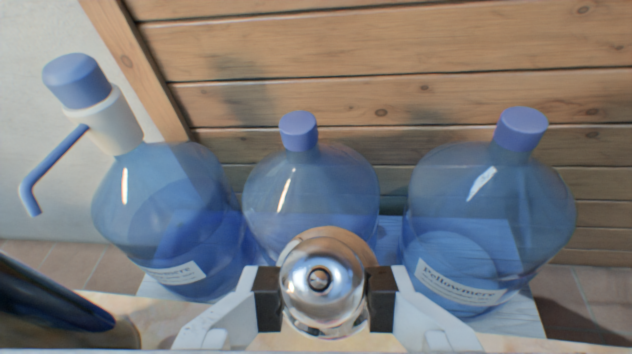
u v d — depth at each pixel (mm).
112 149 533
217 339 87
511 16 508
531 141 435
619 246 962
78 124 488
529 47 542
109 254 1311
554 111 632
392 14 525
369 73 612
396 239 884
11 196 1122
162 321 389
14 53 659
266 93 674
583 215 868
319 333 147
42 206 1154
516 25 517
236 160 849
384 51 575
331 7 528
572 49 536
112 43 600
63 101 463
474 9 506
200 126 770
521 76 584
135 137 546
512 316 728
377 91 641
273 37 577
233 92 682
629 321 957
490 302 607
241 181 919
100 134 504
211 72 648
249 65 627
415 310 98
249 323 107
